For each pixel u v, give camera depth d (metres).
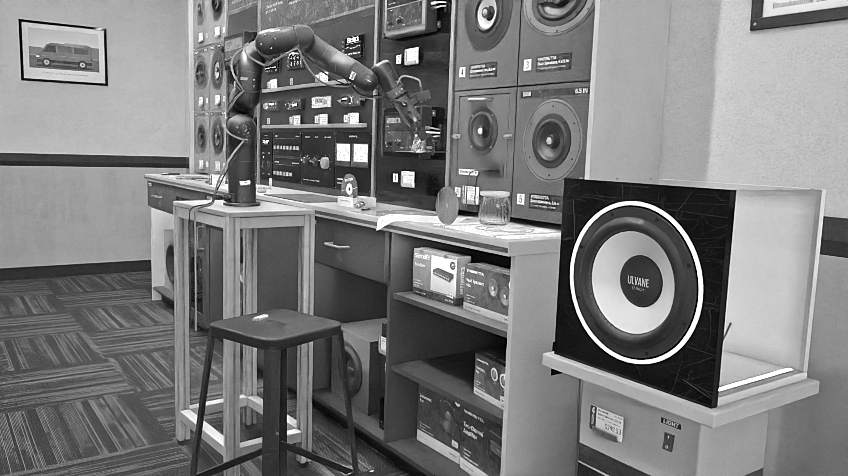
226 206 2.422
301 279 2.442
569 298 1.649
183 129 6.231
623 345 1.516
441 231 2.124
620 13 2.035
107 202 5.944
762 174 1.963
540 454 2.066
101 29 5.741
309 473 2.476
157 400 3.120
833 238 1.817
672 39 2.178
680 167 2.175
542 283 1.985
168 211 4.562
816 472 1.878
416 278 2.424
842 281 1.803
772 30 1.922
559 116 2.163
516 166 2.335
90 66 5.733
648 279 1.495
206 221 2.355
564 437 2.118
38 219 5.663
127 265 6.095
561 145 2.173
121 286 5.512
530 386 2.008
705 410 1.352
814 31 1.832
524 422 2.011
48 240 5.723
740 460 1.543
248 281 2.757
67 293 5.197
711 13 2.067
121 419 2.895
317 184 3.515
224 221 2.241
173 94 6.146
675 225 1.403
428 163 2.741
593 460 1.676
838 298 1.813
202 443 2.691
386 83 2.504
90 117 5.791
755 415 1.556
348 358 2.888
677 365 1.417
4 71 5.409
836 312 1.819
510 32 2.330
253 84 2.417
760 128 1.962
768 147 1.946
